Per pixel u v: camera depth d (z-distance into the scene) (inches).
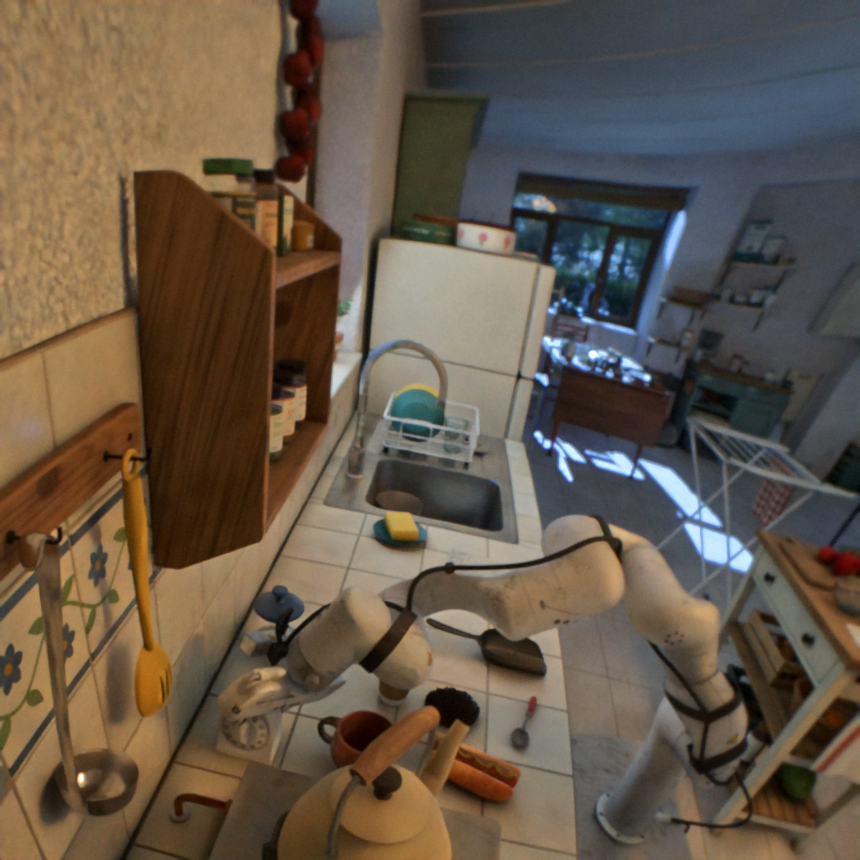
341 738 35.00
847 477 185.62
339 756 35.42
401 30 58.80
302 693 33.05
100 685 25.36
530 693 42.13
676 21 73.15
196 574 33.97
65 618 21.31
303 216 26.46
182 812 34.21
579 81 93.87
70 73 13.01
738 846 73.41
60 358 16.66
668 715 34.32
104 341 18.65
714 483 176.23
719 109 109.54
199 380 21.36
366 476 66.35
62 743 19.98
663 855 39.42
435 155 75.79
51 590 16.93
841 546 68.15
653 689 97.17
